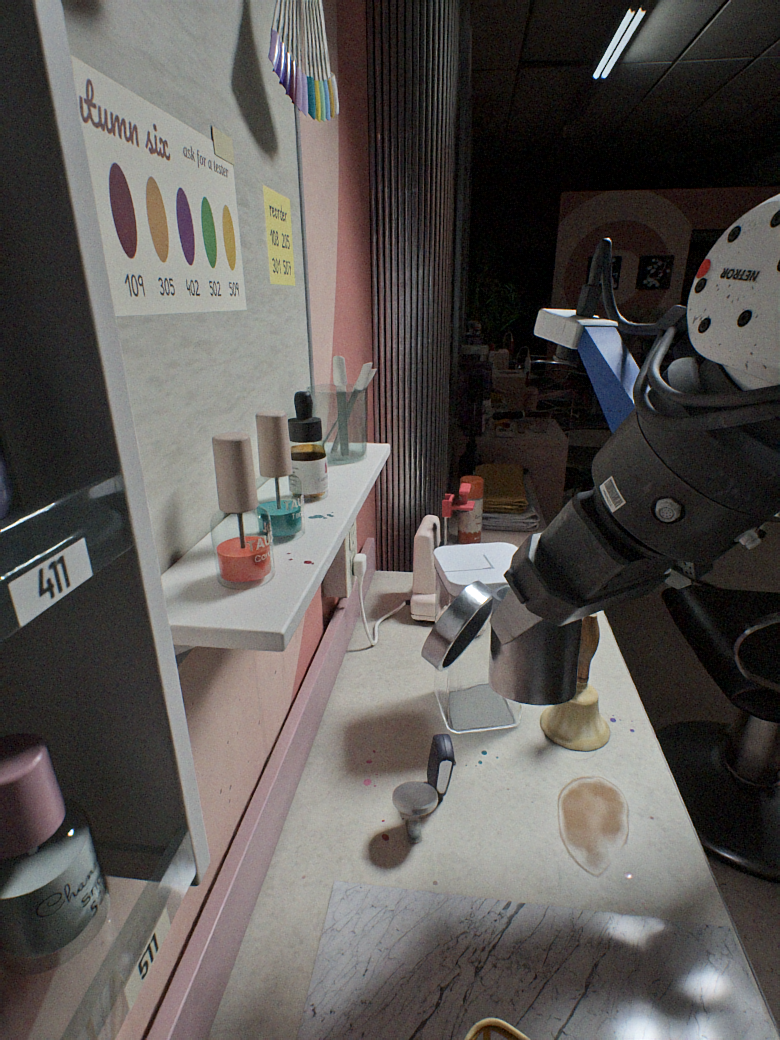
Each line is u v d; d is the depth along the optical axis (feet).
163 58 1.038
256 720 1.799
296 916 1.599
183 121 1.117
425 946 1.520
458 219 6.104
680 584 1.456
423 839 1.825
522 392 11.137
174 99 1.081
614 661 2.713
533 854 1.774
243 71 1.389
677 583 1.466
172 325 1.107
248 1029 1.352
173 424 1.126
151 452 1.052
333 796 1.985
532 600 1.129
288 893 1.661
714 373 0.860
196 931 1.339
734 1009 1.382
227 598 1.010
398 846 1.802
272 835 1.754
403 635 2.931
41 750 0.540
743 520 0.899
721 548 0.963
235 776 1.644
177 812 0.677
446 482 4.709
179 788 0.664
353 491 1.569
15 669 0.626
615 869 1.726
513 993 1.416
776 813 4.963
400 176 3.282
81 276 0.463
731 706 6.642
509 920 1.582
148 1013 1.213
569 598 1.093
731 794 5.137
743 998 1.403
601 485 1.016
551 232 28.311
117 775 0.667
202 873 0.730
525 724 2.315
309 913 1.607
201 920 1.363
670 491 0.907
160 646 0.604
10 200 0.447
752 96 17.420
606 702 2.438
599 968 1.468
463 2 4.969
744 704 4.196
